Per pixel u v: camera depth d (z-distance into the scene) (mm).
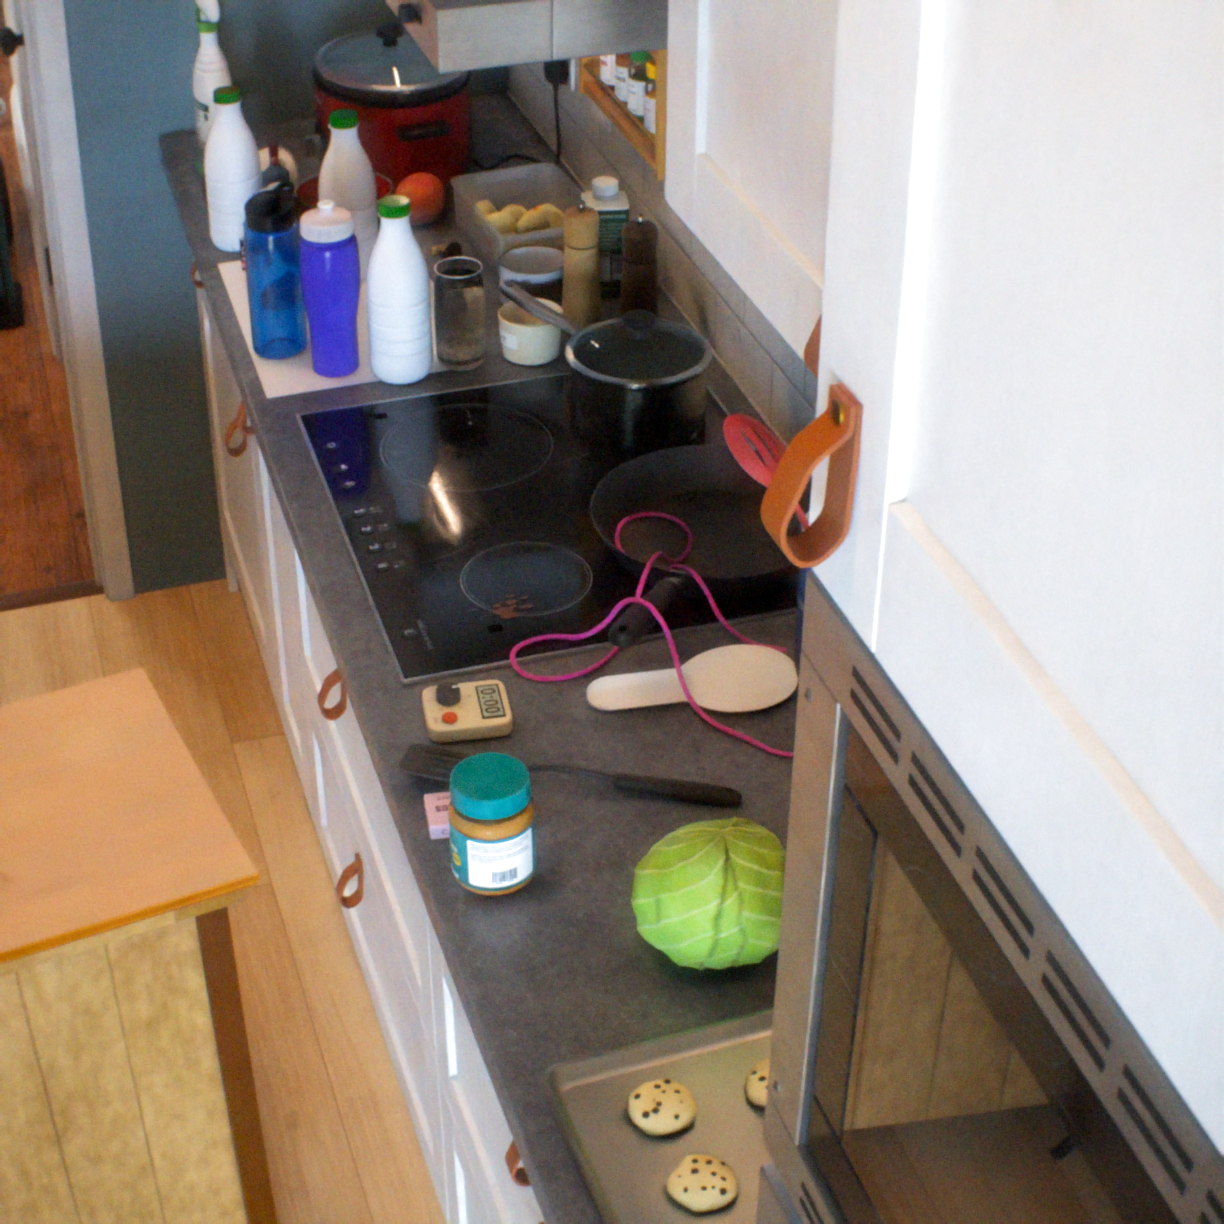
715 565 2350
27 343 4801
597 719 2139
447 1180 2461
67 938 2165
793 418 2547
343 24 3453
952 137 744
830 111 1474
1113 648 698
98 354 3637
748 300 2624
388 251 2614
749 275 1672
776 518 871
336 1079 2948
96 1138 2349
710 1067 1746
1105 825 705
